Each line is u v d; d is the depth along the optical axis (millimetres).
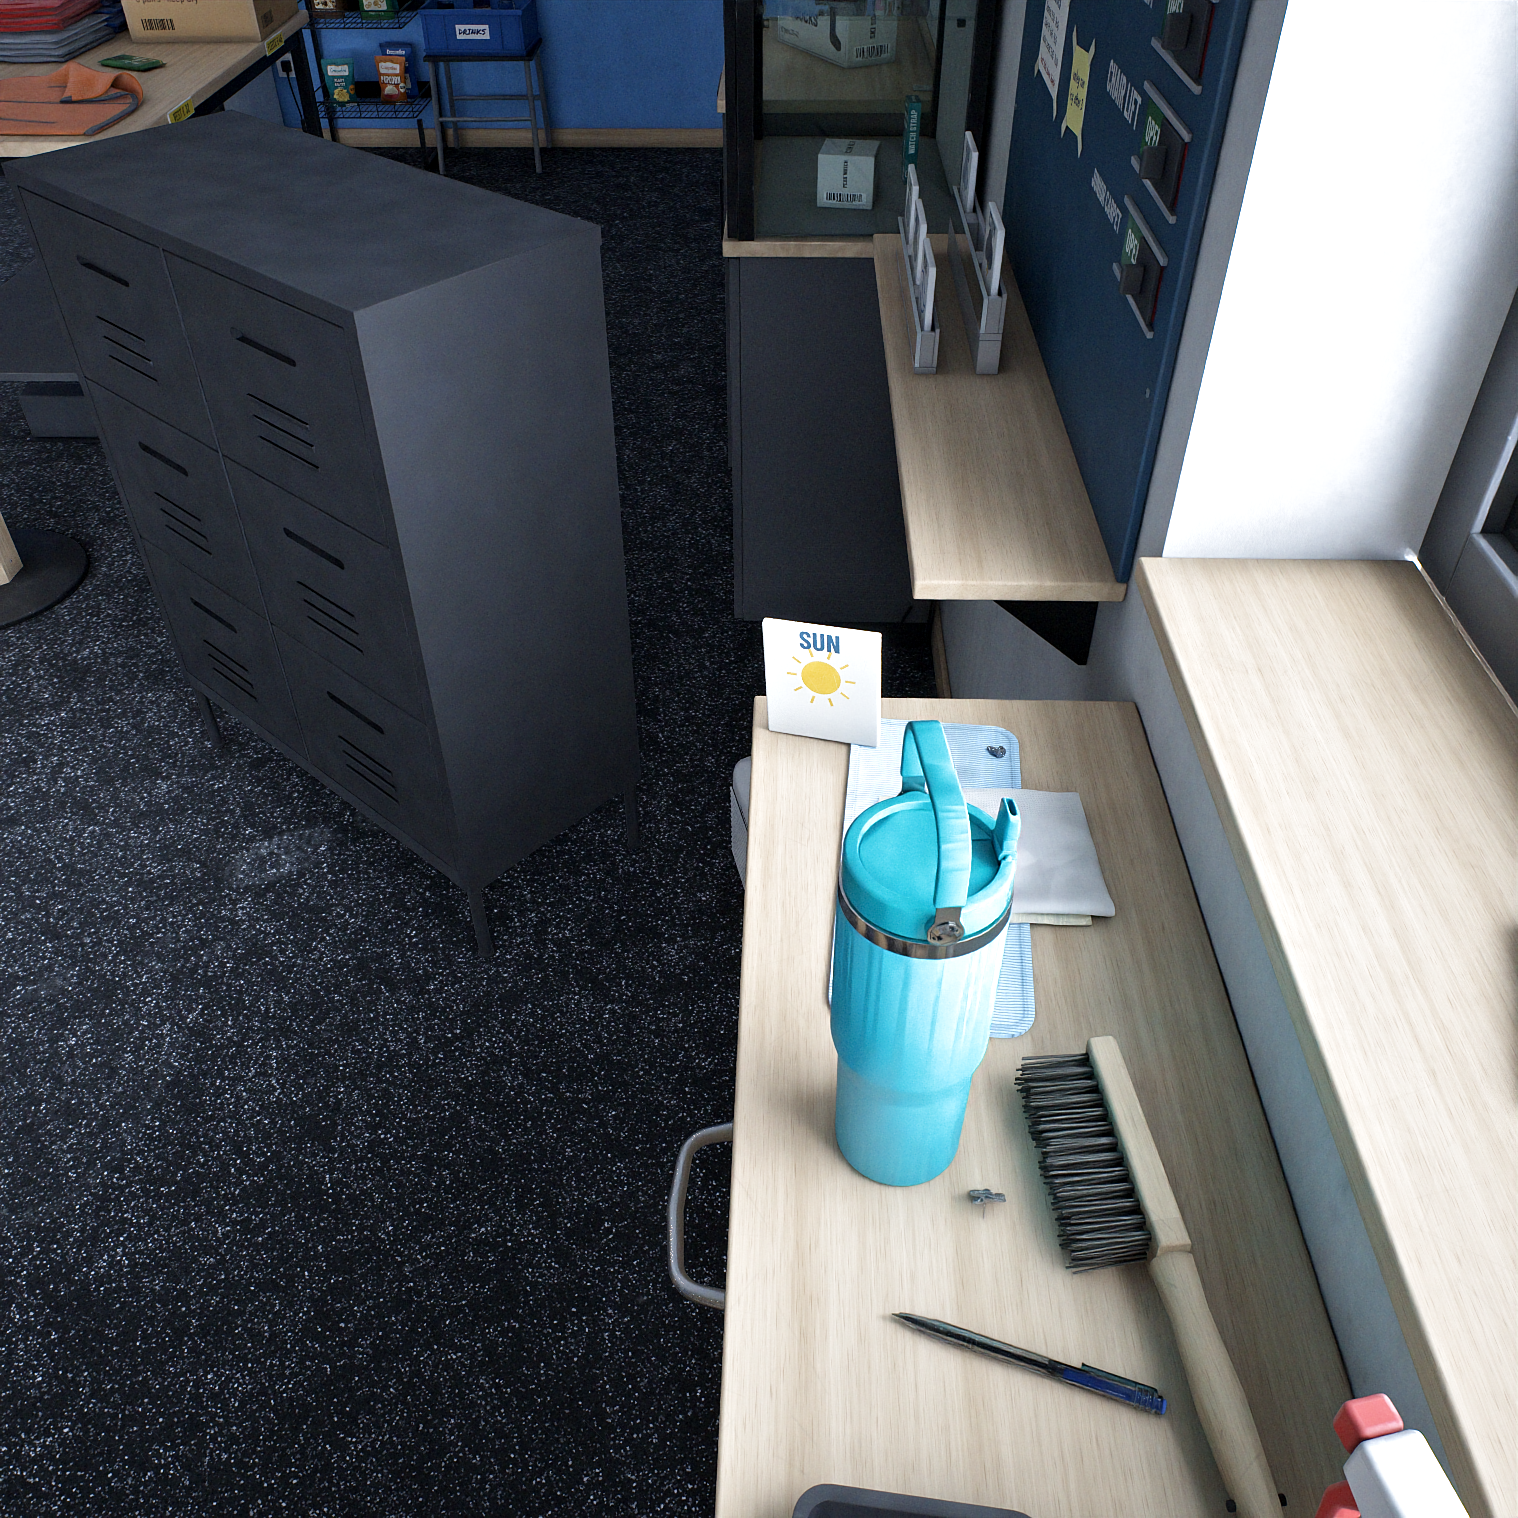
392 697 1763
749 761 2029
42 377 3042
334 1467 1455
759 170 2421
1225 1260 739
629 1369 1535
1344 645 965
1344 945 743
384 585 1616
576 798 2008
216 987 1981
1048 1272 735
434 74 4827
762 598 2575
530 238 1521
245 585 1919
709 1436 1477
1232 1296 723
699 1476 1445
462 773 1789
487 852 1902
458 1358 1547
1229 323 938
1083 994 886
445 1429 1485
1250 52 875
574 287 1569
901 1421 674
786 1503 644
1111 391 1191
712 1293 834
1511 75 830
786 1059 847
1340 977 725
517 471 1627
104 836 2236
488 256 1477
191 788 2329
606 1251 1649
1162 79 1041
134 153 1794
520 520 1667
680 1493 1432
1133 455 1111
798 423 2334
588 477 1726
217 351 1610
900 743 1084
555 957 2020
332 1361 1546
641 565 2883
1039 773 1059
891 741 1087
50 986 1985
